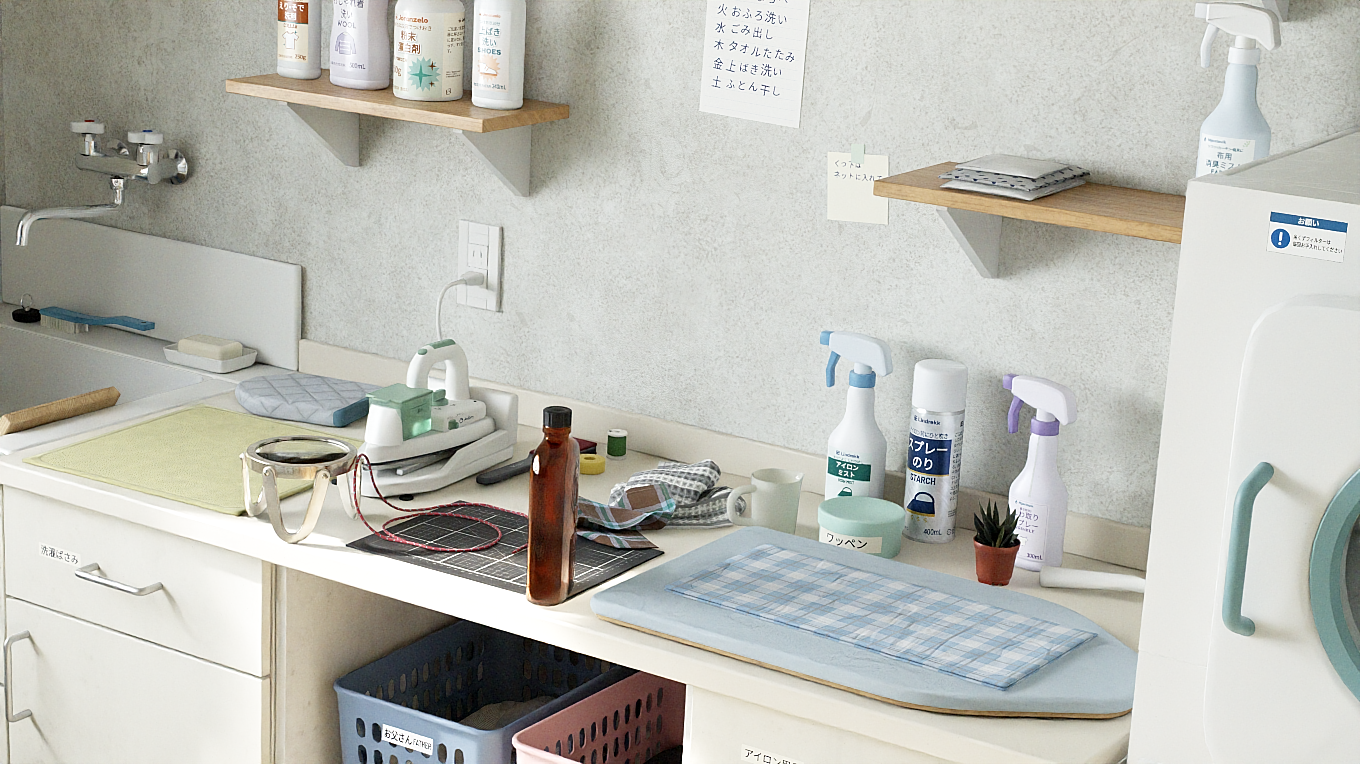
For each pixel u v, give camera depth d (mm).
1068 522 2876
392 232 3387
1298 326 2090
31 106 3739
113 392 3295
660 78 3092
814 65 2965
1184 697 2268
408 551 2768
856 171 2959
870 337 2929
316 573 2763
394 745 3092
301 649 2896
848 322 3008
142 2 3567
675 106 3088
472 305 3322
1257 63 2559
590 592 2672
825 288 3017
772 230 3044
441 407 3073
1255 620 2164
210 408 3293
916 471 2884
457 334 3358
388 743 2879
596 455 3129
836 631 2506
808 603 2586
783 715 2467
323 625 2923
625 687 2966
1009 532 2741
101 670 3028
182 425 3210
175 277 3613
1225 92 2574
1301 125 2645
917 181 2739
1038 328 2866
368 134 3377
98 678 3034
